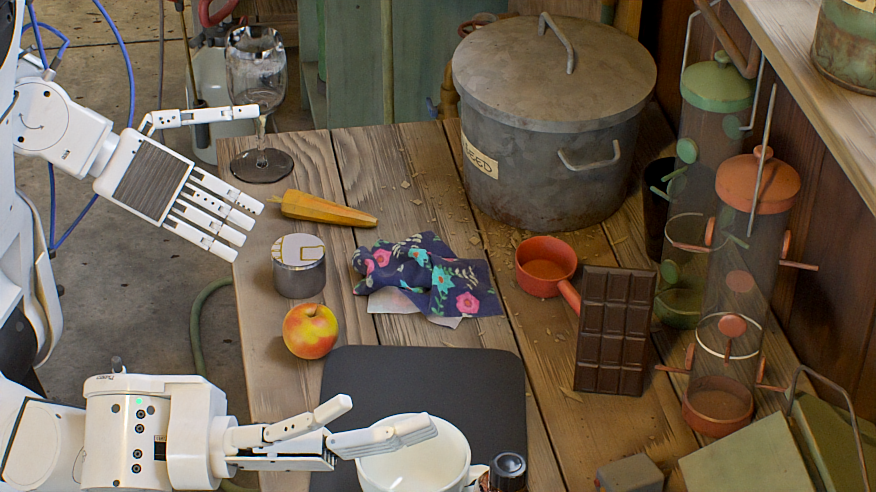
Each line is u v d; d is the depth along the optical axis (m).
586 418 1.616
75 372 2.856
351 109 2.979
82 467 1.298
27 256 1.677
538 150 1.785
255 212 1.711
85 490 1.305
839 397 1.827
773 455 1.323
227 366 2.879
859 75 1.105
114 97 3.601
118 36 1.722
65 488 1.332
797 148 1.880
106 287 3.052
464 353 1.688
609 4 2.172
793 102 1.878
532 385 1.657
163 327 2.962
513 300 1.765
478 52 1.841
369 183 1.941
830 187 1.795
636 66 1.826
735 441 1.355
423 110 3.012
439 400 1.628
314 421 1.194
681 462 1.371
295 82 3.673
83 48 3.772
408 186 1.938
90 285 3.056
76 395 2.807
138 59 3.738
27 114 1.599
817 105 1.099
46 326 1.752
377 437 1.261
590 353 1.604
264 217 1.878
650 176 1.806
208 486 1.291
